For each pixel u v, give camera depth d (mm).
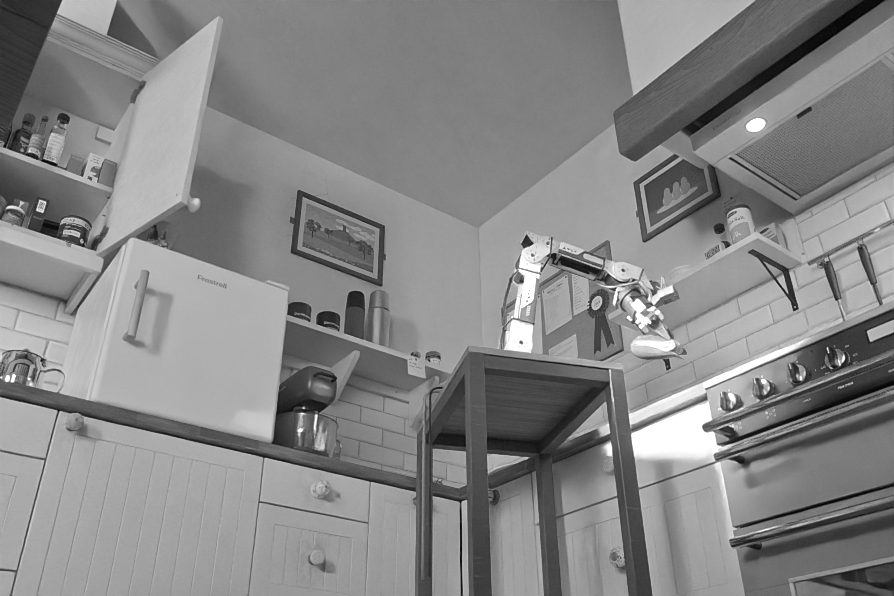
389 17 2886
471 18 2891
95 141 2856
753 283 2505
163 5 2836
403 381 3139
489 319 3638
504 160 3534
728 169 2295
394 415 3153
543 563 1957
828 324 2275
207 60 2423
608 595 1859
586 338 3057
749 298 2518
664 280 2099
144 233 2836
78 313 2456
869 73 2001
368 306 3314
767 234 2463
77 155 2790
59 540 1722
